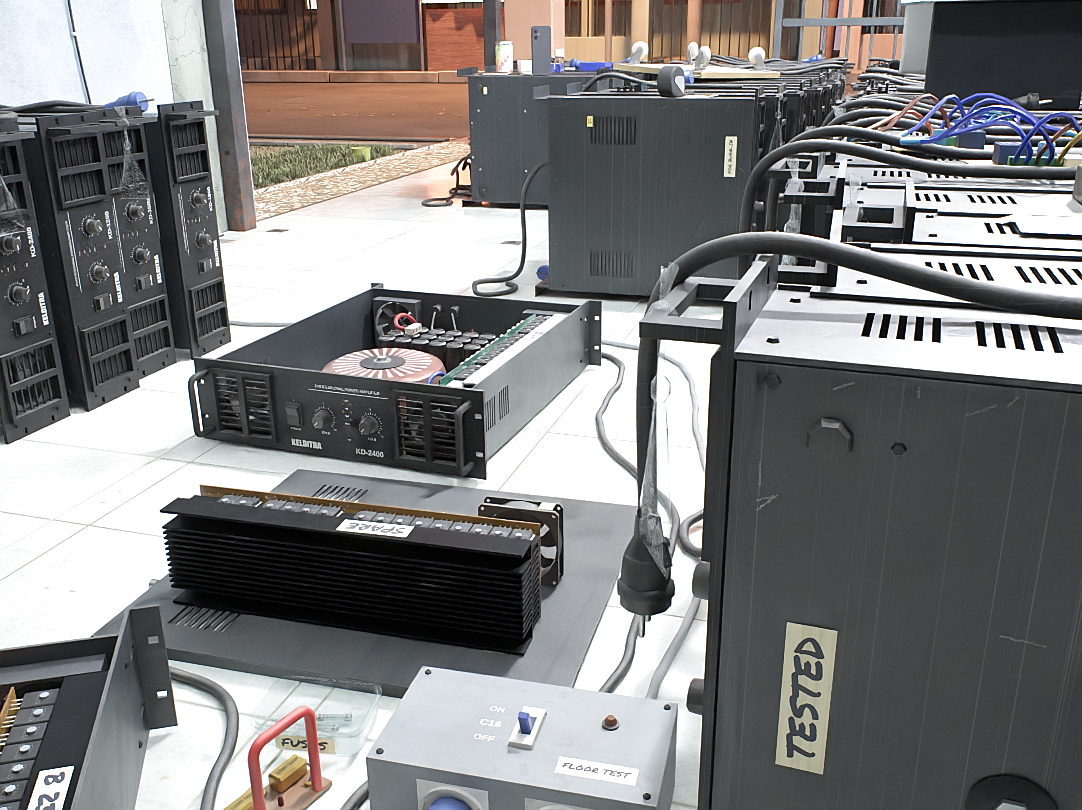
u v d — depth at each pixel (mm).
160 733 969
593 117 2367
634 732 824
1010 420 451
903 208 829
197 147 2024
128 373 1883
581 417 1754
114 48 2882
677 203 2376
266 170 4965
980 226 787
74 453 1624
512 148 3757
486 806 785
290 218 3700
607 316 2378
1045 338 501
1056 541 461
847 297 576
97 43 2817
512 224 3539
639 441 627
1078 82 1773
